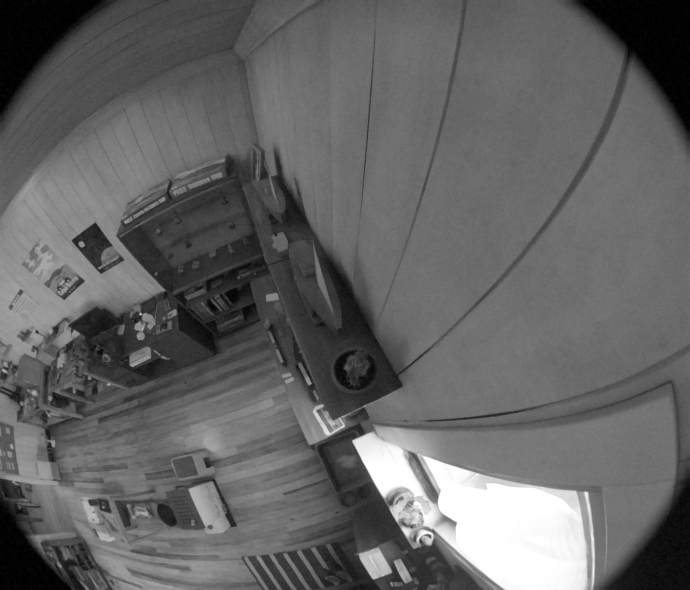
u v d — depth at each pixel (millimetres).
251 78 595
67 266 801
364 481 1437
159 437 1548
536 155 72
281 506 1360
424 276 236
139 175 809
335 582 898
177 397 1792
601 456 50
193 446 1564
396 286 307
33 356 821
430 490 753
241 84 707
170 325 1405
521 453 133
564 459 83
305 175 491
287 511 1338
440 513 689
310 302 453
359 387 366
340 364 385
